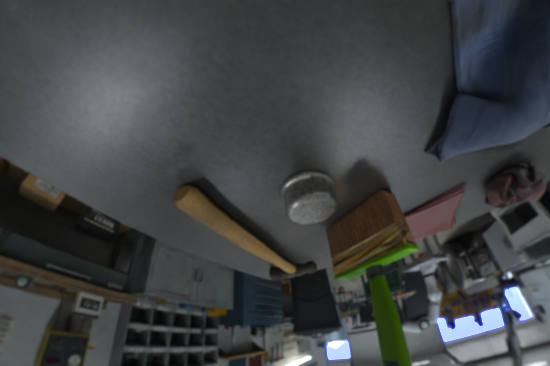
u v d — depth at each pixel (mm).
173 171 192
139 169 185
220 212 231
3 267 573
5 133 124
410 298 4577
